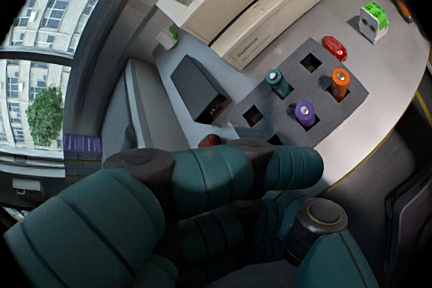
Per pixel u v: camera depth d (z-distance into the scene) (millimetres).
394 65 87
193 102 248
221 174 60
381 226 434
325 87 138
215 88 224
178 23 168
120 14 284
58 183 681
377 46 102
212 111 262
